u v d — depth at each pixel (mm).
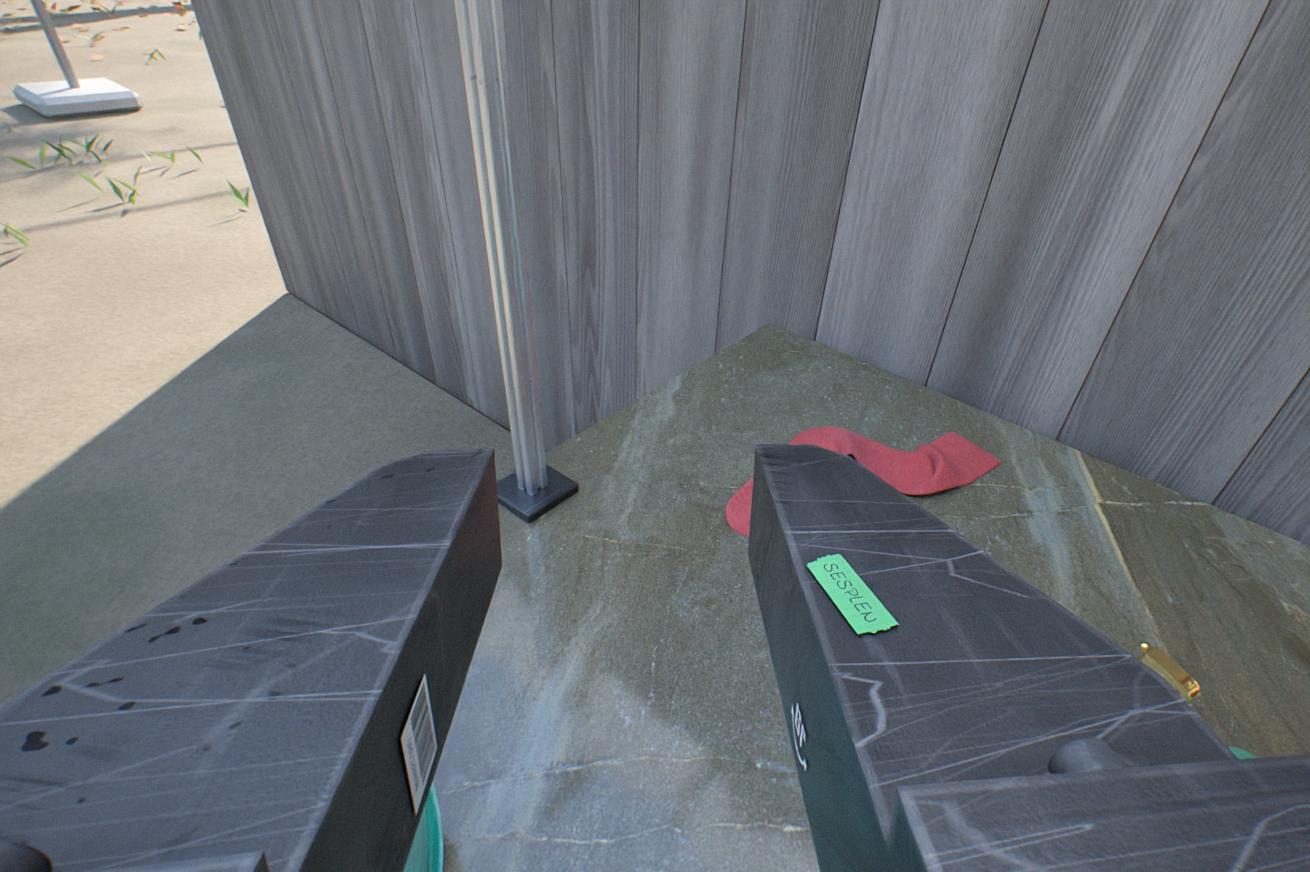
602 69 1071
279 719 62
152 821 53
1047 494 764
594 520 669
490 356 1669
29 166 2847
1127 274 764
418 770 76
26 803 54
